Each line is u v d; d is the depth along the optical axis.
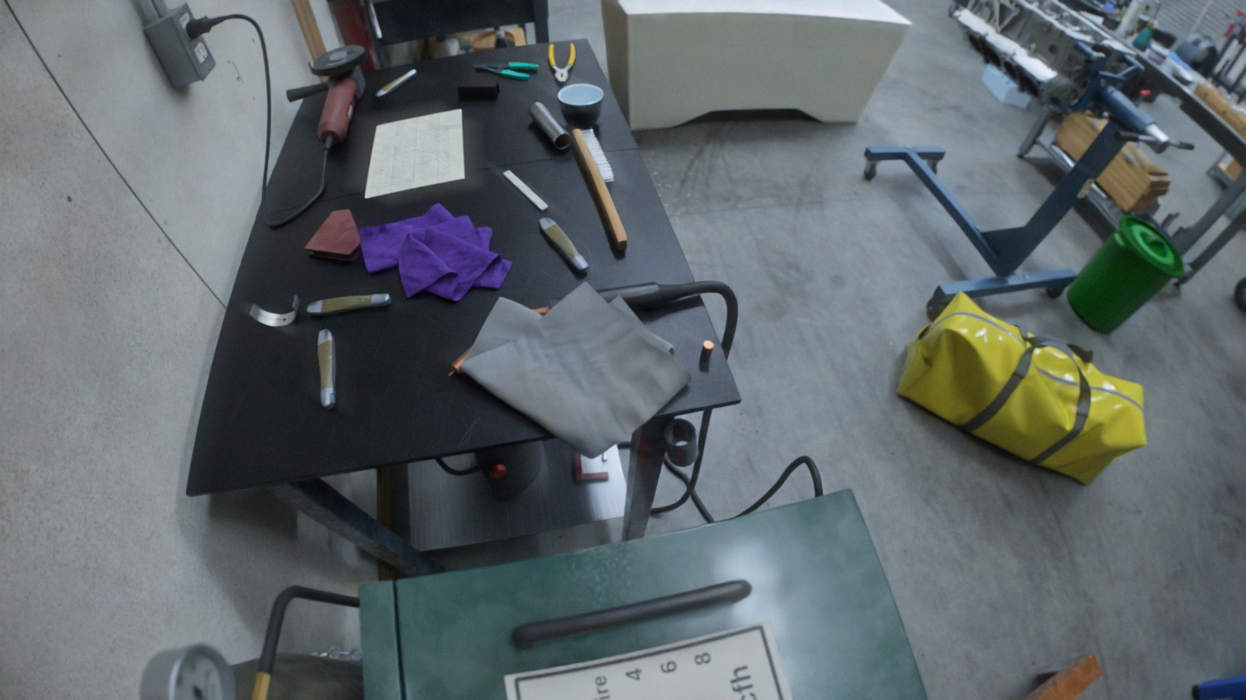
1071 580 1.210
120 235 0.477
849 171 2.194
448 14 1.423
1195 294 1.870
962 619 1.184
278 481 0.518
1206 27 4.105
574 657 0.346
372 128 0.885
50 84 0.348
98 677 0.338
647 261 0.682
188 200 0.621
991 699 1.063
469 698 0.329
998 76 2.777
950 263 1.888
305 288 0.666
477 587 0.372
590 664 0.343
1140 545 1.242
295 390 0.578
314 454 0.534
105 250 0.451
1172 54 1.552
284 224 0.743
